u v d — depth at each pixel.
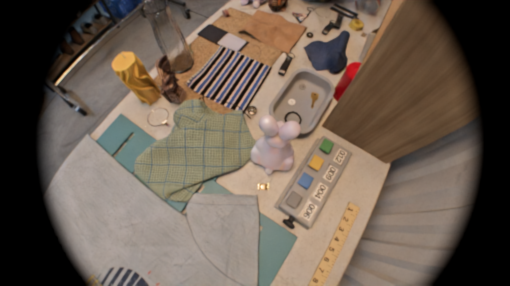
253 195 0.449
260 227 0.438
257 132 0.523
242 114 0.492
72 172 0.456
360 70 0.322
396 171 0.491
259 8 0.710
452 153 0.317
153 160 0.458
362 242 0.452
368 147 0.484
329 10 0.717
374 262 0.382
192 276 0.385
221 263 0.396
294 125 0.337
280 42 0.626
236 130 0.492
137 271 0.383
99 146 0.487
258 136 0.519
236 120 0.491
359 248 0.448
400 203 0.415
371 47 0.378
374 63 0.295
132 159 0.479
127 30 1.701
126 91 1.442
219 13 0.697
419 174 0.402
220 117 0.477
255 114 0.543
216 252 0.404
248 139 0.488
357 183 0.477
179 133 0.443
